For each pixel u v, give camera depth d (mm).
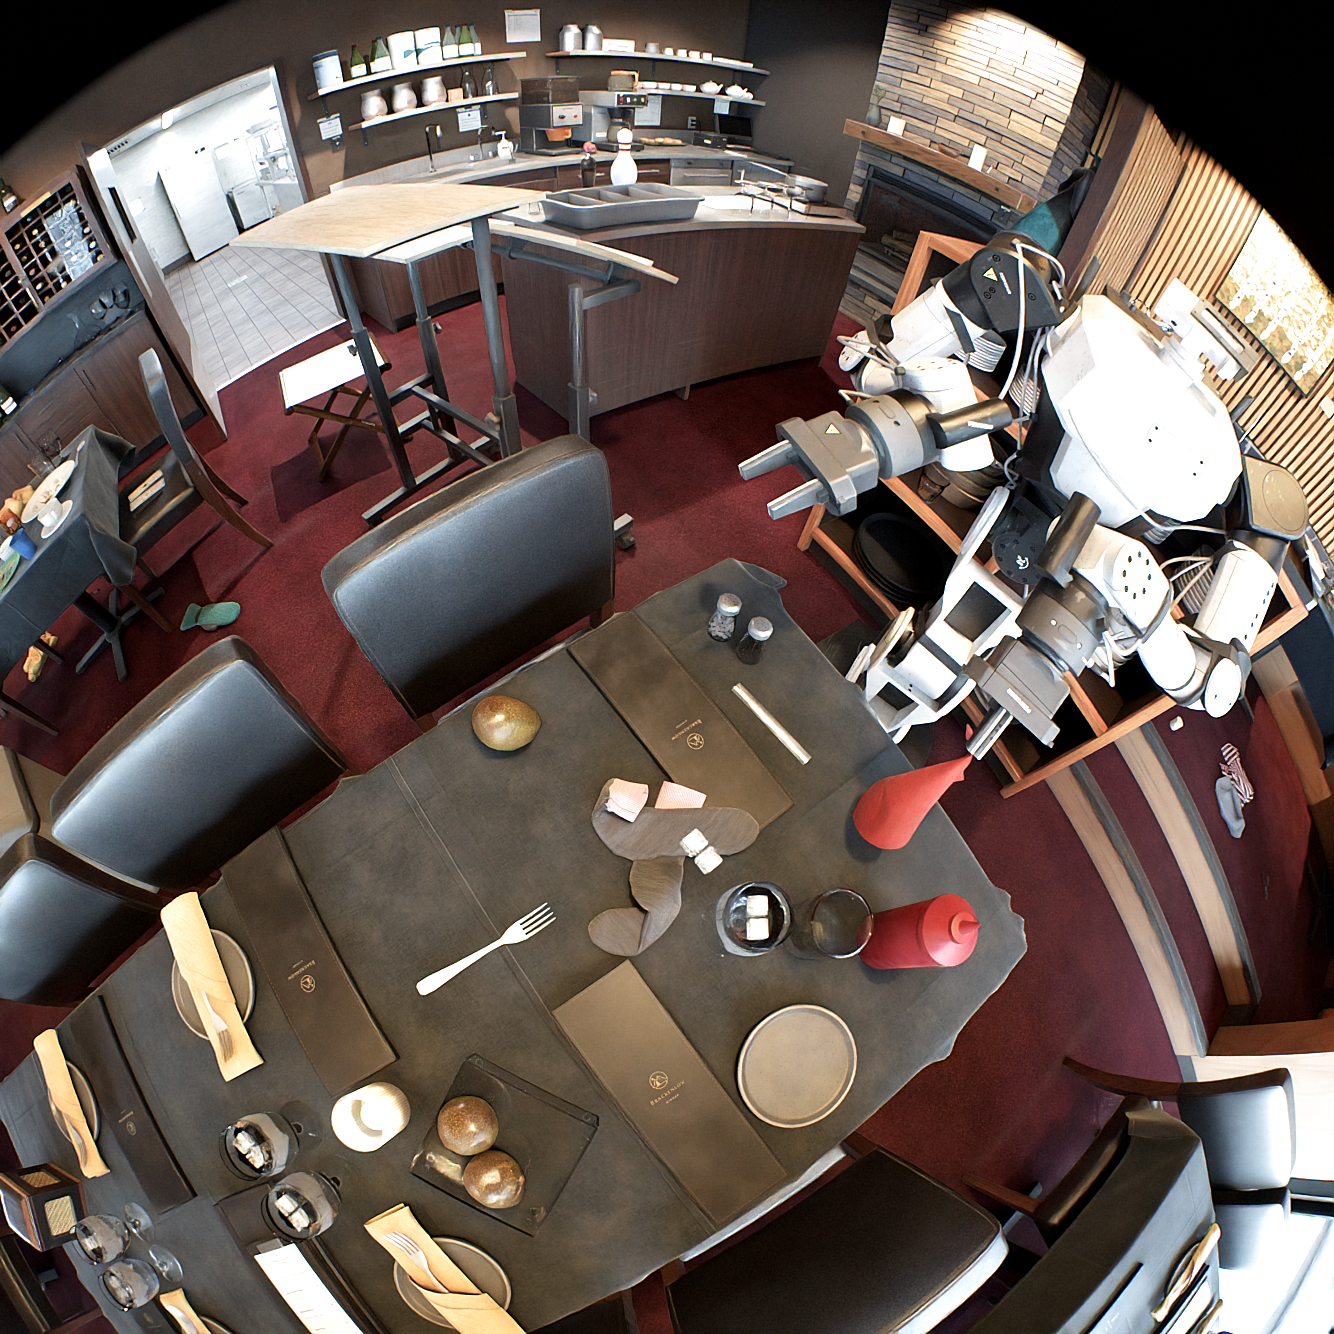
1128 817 1375
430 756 784
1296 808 1219
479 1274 582
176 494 1327
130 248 818
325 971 690
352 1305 536
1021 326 322
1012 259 273
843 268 1553
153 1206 565
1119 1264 520
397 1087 664
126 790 631
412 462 1917
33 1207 415
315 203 635
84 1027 641
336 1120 570
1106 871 1462
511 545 780
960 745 1614
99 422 1616
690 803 749
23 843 563
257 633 1704
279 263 2973
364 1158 634
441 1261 571
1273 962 1038
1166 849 1345
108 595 1796
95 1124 589
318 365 1586
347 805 764
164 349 1568
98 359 1308
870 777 783
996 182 884
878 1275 504
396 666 836
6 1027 1272
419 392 1376
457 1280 563
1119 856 1378
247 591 1757
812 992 703
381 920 723
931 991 700
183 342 1584
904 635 951
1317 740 1080
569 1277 594
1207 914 1232
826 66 894
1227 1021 1121
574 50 899
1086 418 360
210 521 1877
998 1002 1397
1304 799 1234
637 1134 654
